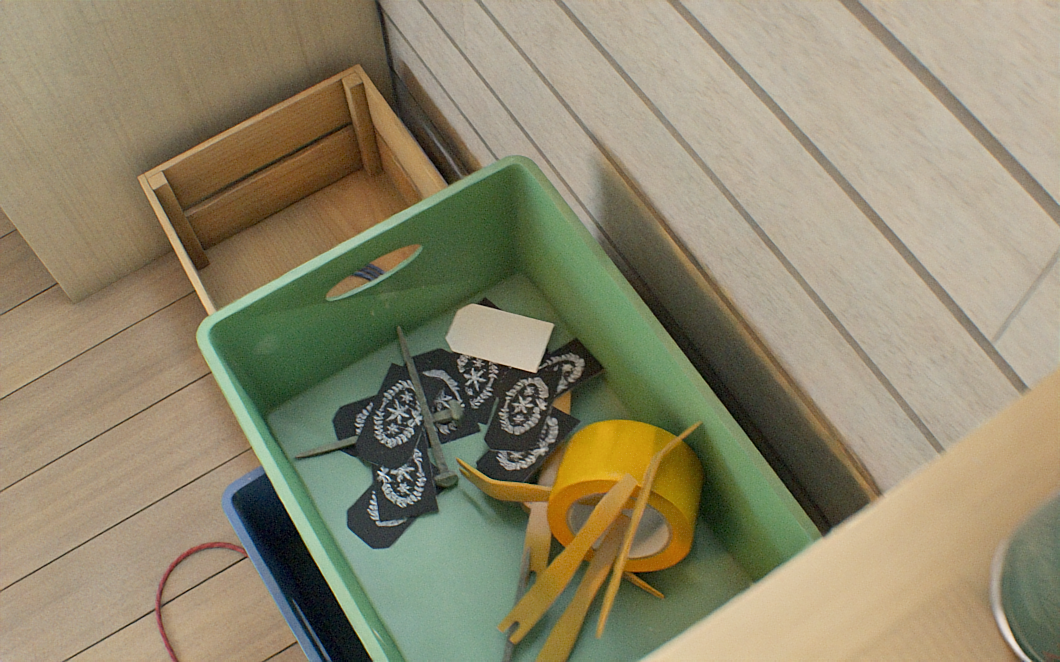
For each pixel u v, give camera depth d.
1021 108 0.465
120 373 1.366
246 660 1.200
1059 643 0.301
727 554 0.909
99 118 1.192
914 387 0.672
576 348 0.986
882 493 0.786
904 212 0.589
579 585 0.898
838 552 0.347
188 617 1.223
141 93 1.202
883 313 0.662
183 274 1.433
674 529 0.831
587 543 0.830
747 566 0.890
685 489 0.830
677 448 0.845
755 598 0.341
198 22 1.171
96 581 1.240
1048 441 0.364
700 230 0.841
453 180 1.447
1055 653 0.306
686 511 0.822
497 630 0.881
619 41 0.796
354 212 1.465
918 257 0.598
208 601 1.232
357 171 1.496
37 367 1.370
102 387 1.357
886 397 0.710
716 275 0.857
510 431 0.937
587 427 0.865
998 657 0.327
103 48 1.119
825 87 0.595
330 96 1.344
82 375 1.365
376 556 0.909
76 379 1.362
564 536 0.869
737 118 0.701
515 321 1.004
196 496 1.291
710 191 0.791
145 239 1.399
